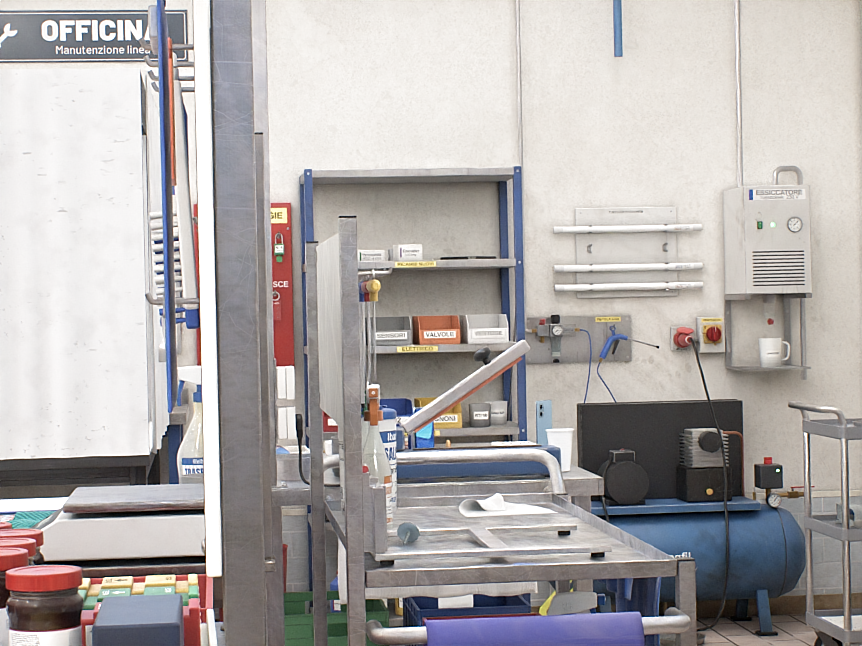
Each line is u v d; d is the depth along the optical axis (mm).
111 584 1979
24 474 4615
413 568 2809
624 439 7227
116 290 4612
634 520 7026
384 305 7263
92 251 4614
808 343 7455
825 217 7458
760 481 7142
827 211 7459
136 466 4656
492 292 7310
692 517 7055
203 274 1346
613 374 7367
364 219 7251
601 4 7348
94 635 1606
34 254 4588
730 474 7102
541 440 4706
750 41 7417
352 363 2642
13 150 4586
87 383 4615
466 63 7290
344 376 2640
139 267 4620
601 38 7350
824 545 7464
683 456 7172
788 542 7029
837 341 7468
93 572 2604
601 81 7351
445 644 2558
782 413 7446
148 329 6058
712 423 7265
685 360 7399
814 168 7451
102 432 4620
